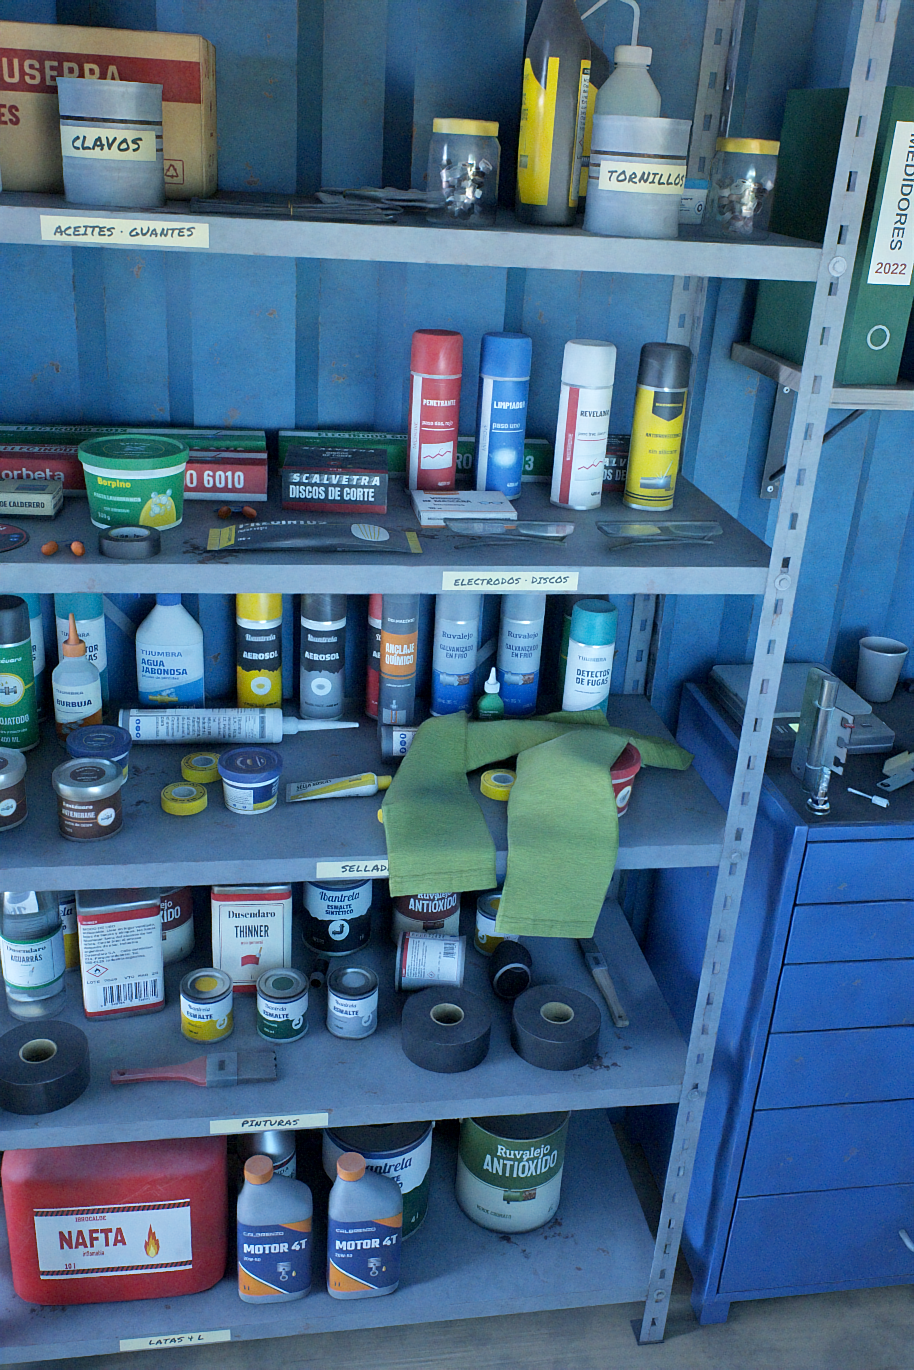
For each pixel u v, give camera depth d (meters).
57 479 1.480
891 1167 1.846
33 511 1.398
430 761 1.632
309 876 1.475
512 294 1.694
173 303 1.641
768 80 1.657
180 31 1.498
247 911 1.755
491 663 1.930
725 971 1.632
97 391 1.666
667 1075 1.719
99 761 1.496
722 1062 1.816
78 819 1.451
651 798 1.647
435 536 1.437
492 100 1.580
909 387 1.491
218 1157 1.727
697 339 1.713
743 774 1.511
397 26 1.549
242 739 1.701
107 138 1.188
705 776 1.871
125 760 1.585
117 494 1.358
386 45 1.567
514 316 1.714
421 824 1.520
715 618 1.971
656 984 1.903
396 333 1.688
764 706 1.477
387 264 1.664
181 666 1.724
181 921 1.862
